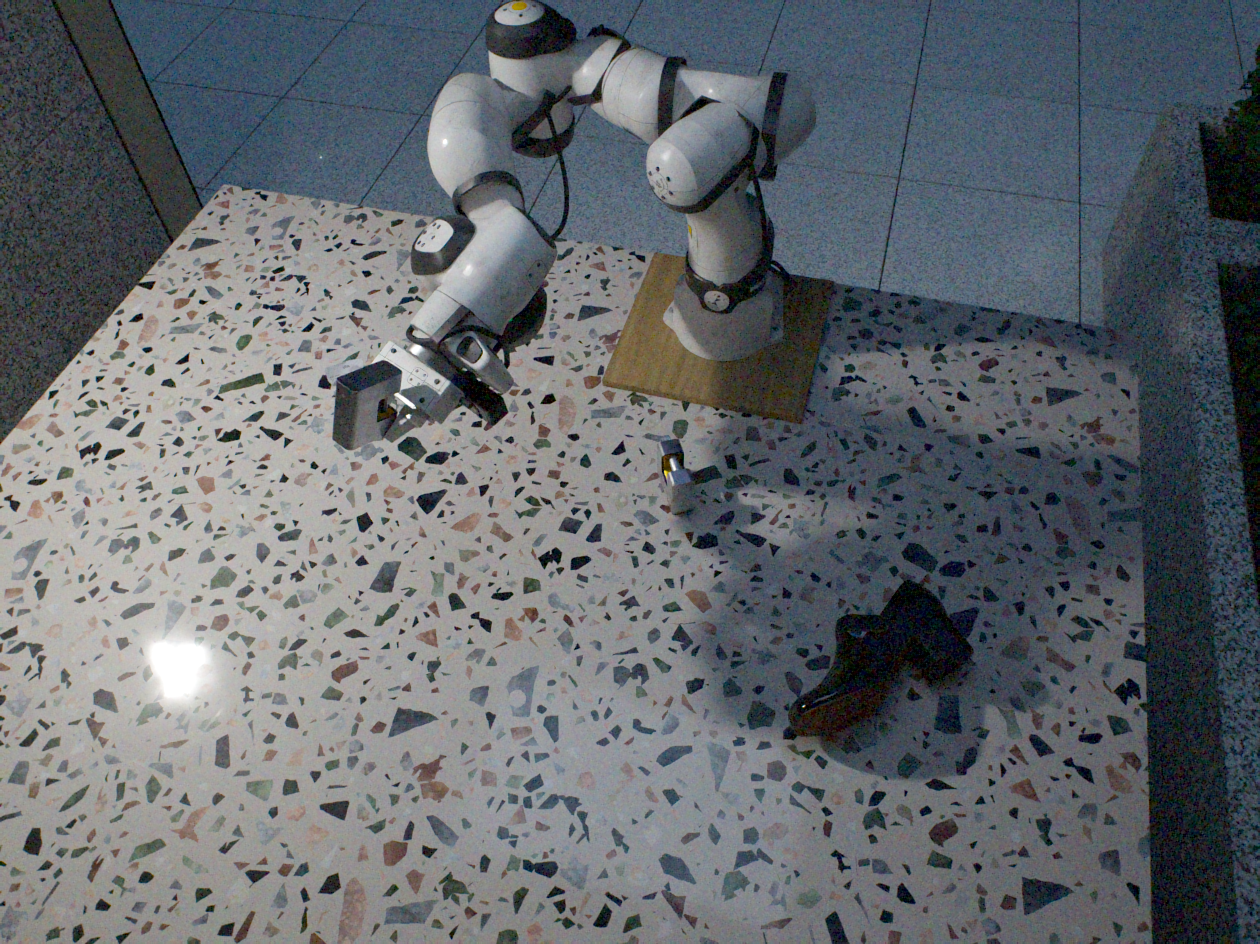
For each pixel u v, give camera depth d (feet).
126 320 5.333
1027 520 4.312
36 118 6.438
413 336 3.511
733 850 3.503
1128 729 3.715
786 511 4.392
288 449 4.727
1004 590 4.103
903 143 9.961
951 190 9.469
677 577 4.205
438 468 4.619
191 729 3.865
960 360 4.910
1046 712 3.770
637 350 4.971
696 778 3.668
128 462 4.716
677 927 3.354
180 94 11.070
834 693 3.563
